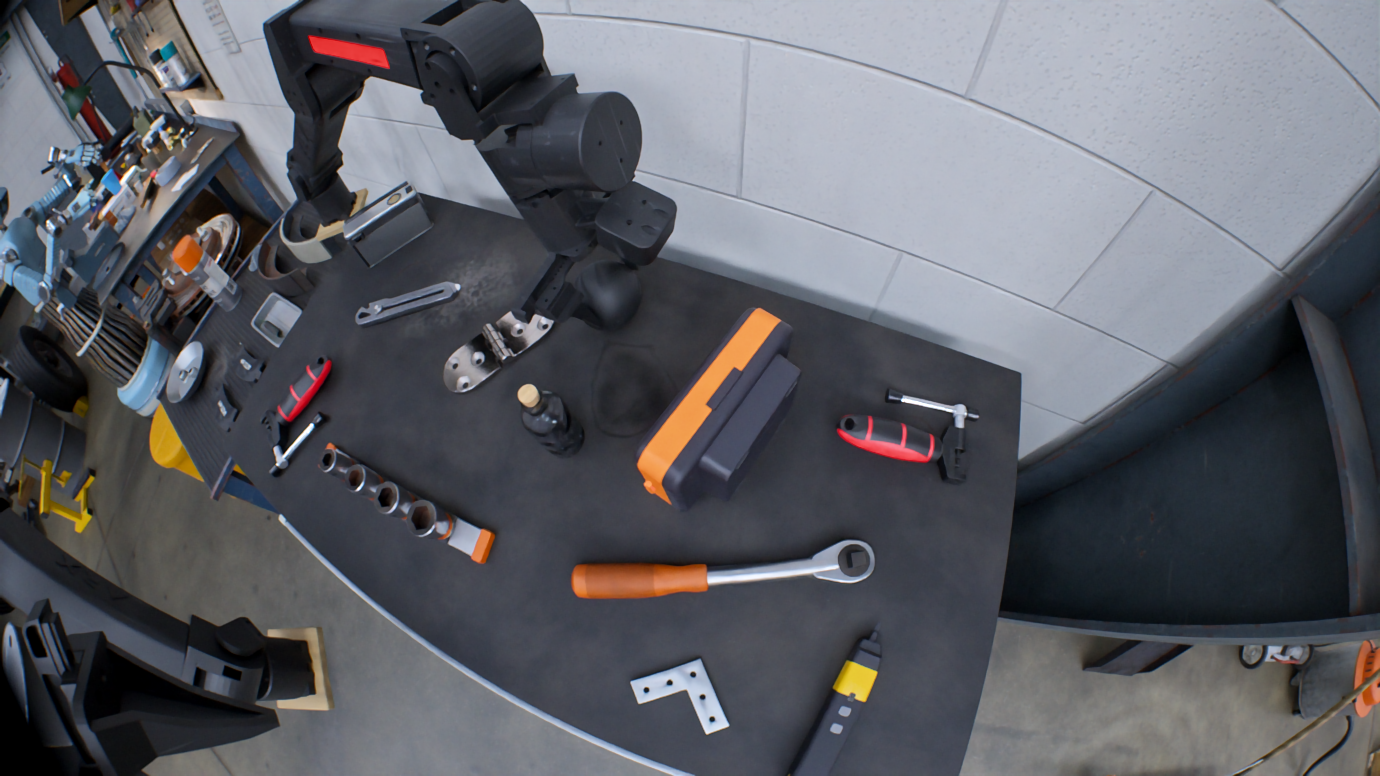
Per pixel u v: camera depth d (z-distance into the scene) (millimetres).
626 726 287
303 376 373
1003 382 474
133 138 1006
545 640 316
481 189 714
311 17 200
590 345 461
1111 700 1016
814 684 317
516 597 331
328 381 406
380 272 489
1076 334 513
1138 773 853
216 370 565
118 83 1114
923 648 334
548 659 308
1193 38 214
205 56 596
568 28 412
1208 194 300
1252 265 320
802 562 355
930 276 538
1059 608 613
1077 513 682
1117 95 284
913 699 311
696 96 446
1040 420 687
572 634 322
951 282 532
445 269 498
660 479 307
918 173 432
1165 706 973
